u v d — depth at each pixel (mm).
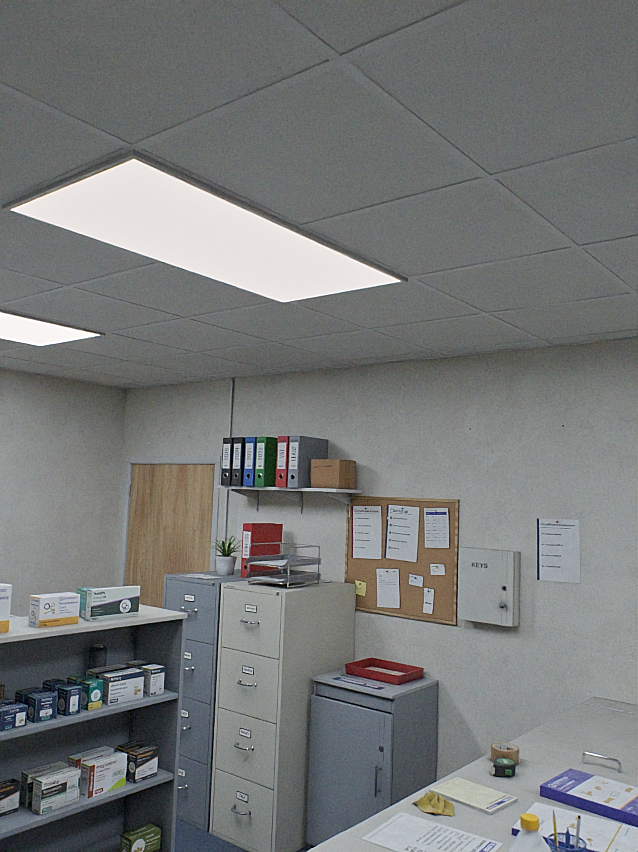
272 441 4499
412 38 1278
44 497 5282
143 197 1976
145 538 5531
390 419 4262
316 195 1960
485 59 1330
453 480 3972
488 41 1278
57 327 3633
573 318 3147
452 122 1556
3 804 2429
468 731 3780
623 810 2057
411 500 4104
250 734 3856
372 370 4376
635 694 3303
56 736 2780
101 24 1271
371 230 2201
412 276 2628
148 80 1440
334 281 2682
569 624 3514
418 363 4181
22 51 1359
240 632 3973
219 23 1256
